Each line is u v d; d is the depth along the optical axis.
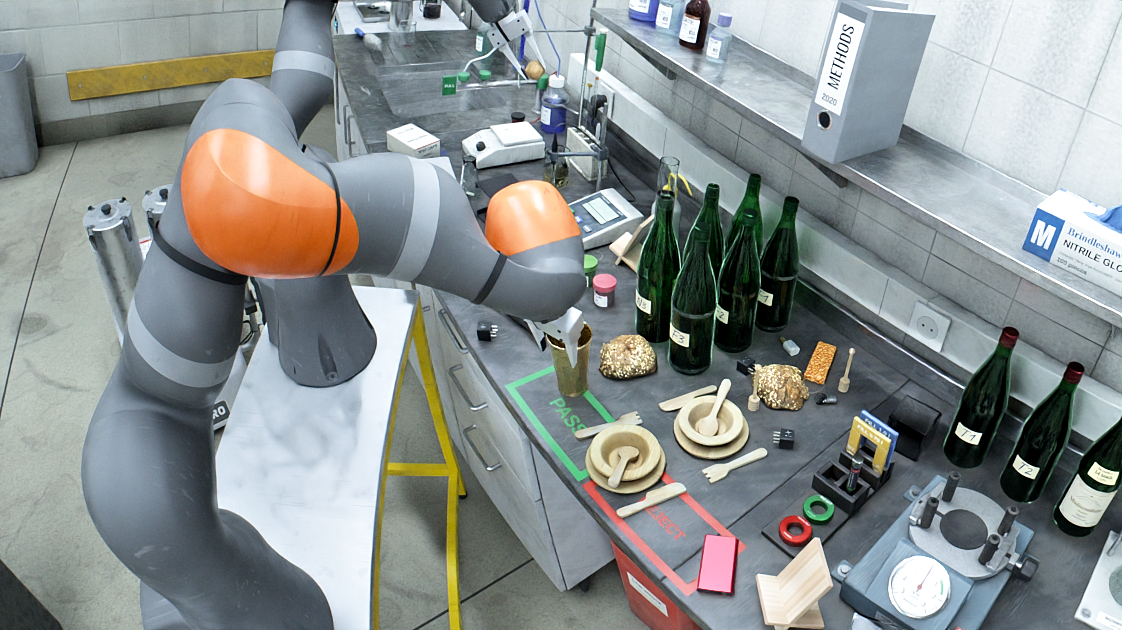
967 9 1.102
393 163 0.393
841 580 0.734
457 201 0.462
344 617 0.312
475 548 0.965
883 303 1.196
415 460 1.040
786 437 0.925
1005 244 0.906
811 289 1.306
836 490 0.847
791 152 1.294
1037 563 0.814
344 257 0.317
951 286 1.195
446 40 1.642
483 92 1.583
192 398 0.156
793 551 0.742
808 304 1.315
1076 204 0.962
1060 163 1.081
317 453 0.466
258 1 1.368
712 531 0.719
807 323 1.275
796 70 1.244
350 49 1.236
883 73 0.976
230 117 0.205
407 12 1.565
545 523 0.898
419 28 1.660
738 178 1.300
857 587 0.694
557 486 0.918
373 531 0.454
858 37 0.889
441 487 1.036
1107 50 1.026
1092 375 1.118
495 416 0.861
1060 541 0.965
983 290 1.171
